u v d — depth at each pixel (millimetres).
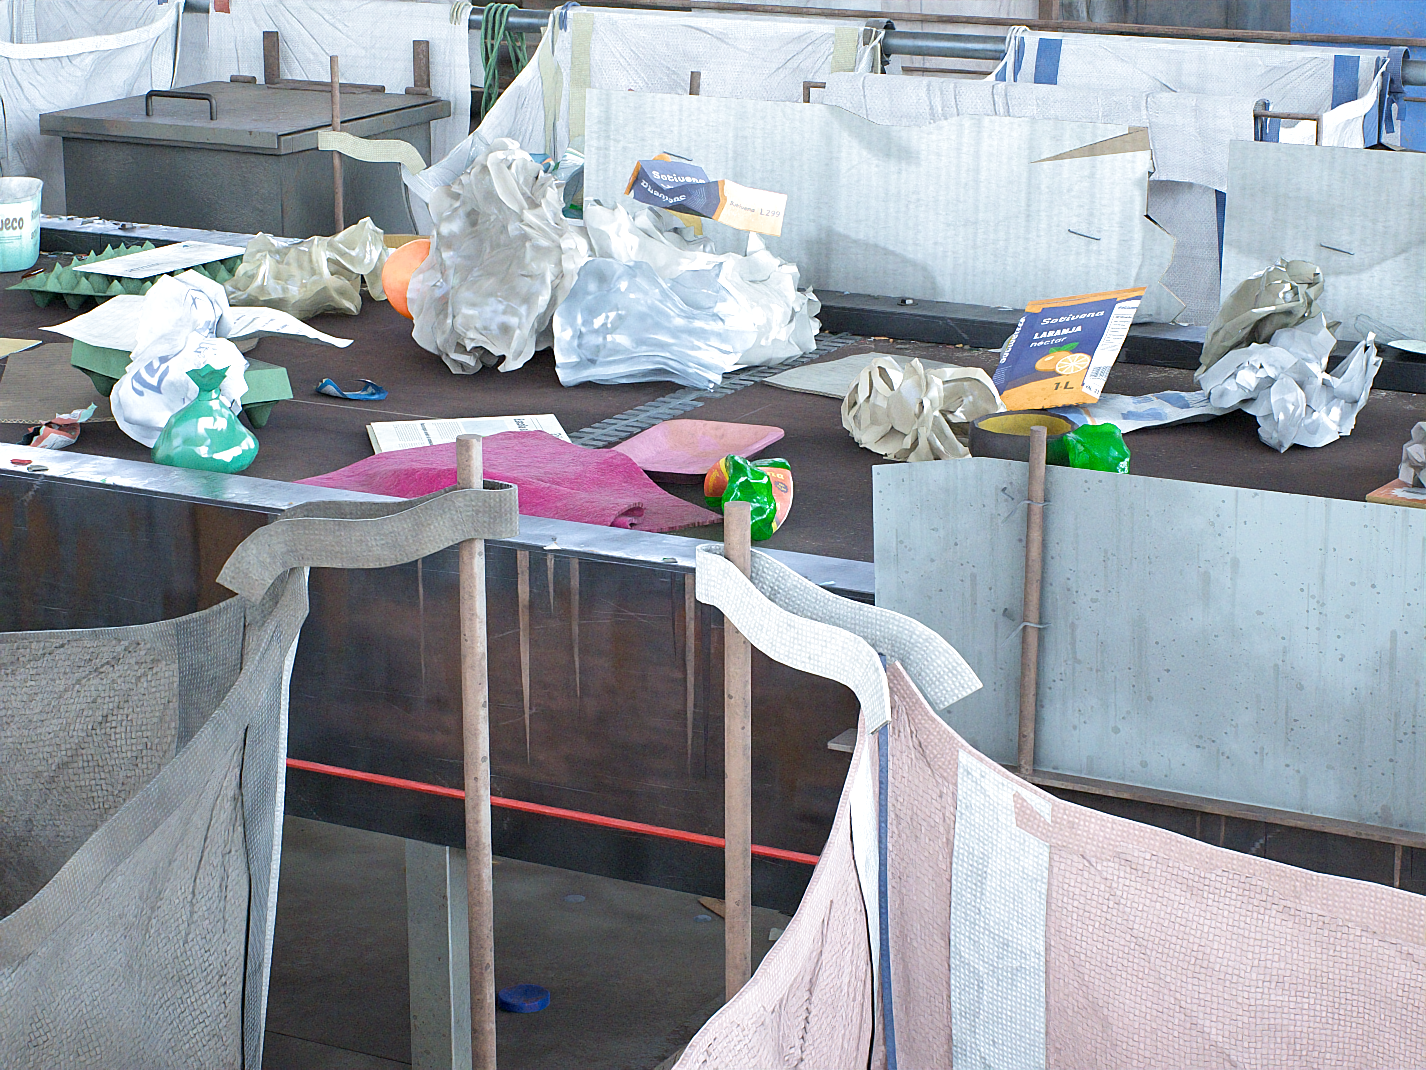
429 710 3111
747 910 1980
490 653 3061
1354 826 2646
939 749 1858
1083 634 2724
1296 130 4910
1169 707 2706
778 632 1885
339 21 6207
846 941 1814
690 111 4272
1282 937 1757
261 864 2056
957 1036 1875
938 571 2772
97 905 1933
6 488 3299
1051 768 2777
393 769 3148
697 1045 1631
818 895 1758
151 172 5786
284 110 5860
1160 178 4795
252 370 3550
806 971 1781
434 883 3159
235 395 3462
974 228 4110
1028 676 2743
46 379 3839
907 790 1871
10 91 6003
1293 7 10054
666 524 3196
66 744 2156
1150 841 1797
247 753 2029
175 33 6362
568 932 4424
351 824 3188
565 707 3035
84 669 2162
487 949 2080
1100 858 1812
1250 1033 1775
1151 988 1798
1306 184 3895
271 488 3214
